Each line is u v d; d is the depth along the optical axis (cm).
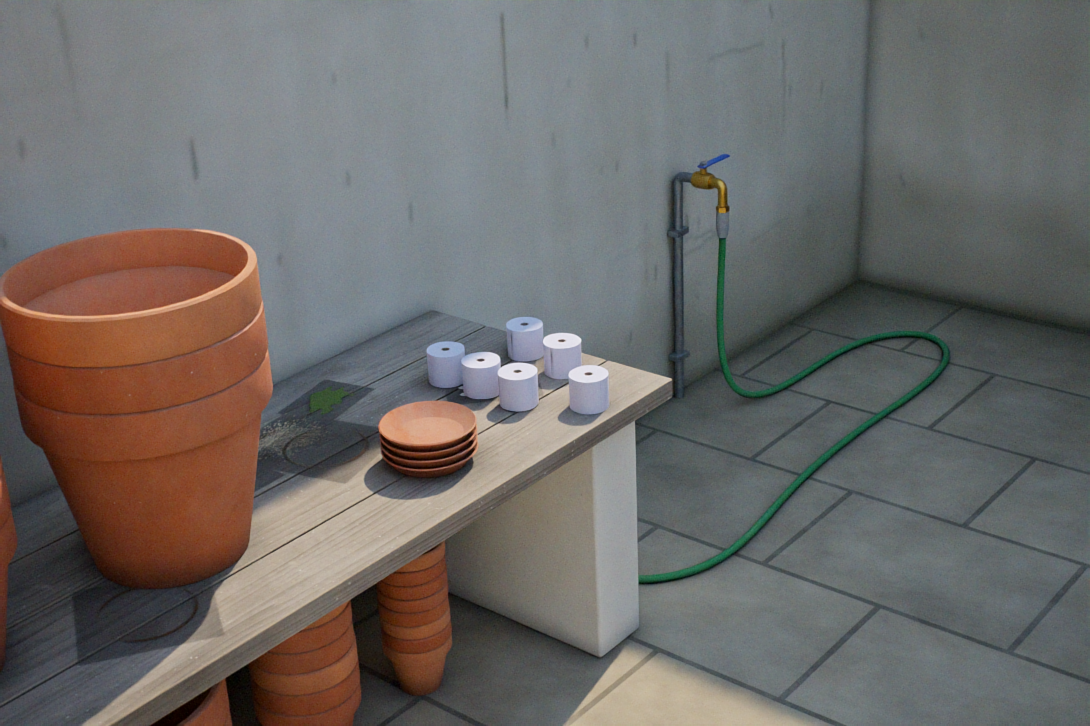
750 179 371.9
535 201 308.8
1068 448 334.7
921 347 386.4
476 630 281.3
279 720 237.0
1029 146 384.0
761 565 297.2
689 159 349.0
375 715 259.7
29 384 191.1
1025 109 381.3
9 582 208.9
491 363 253.4
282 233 257.7
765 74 365.9
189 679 187.7
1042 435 340.7
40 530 221.5
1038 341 386.6
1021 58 377.4
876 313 407.4
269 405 256.2
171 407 189.8
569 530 264.7
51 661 191.5
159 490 196.0
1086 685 258.7
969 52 385.5
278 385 263.3
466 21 280.6
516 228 306.1
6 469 226.2
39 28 213.4
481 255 299.6
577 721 255.9
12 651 193.9
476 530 280.9
